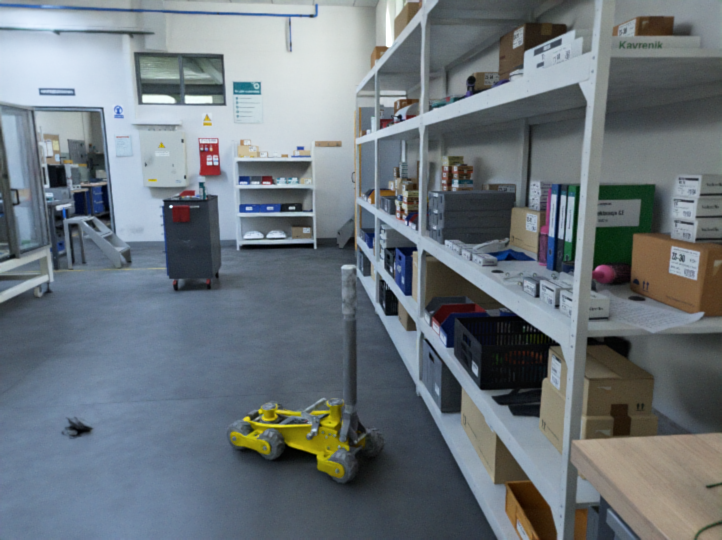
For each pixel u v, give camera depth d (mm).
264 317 4850
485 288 1997
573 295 1358
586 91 1280
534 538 1734
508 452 2153
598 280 1743
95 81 8284
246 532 2058
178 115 8499
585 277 1326
